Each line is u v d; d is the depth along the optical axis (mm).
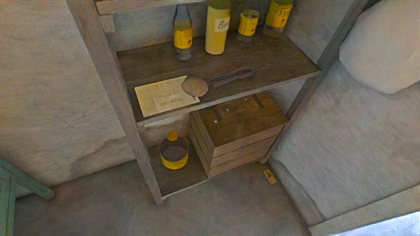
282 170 1394
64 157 1168
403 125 673
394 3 507
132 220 1256
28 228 1197
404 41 490
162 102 675
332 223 1076
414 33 478
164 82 725
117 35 766
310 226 1284
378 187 810
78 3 340
